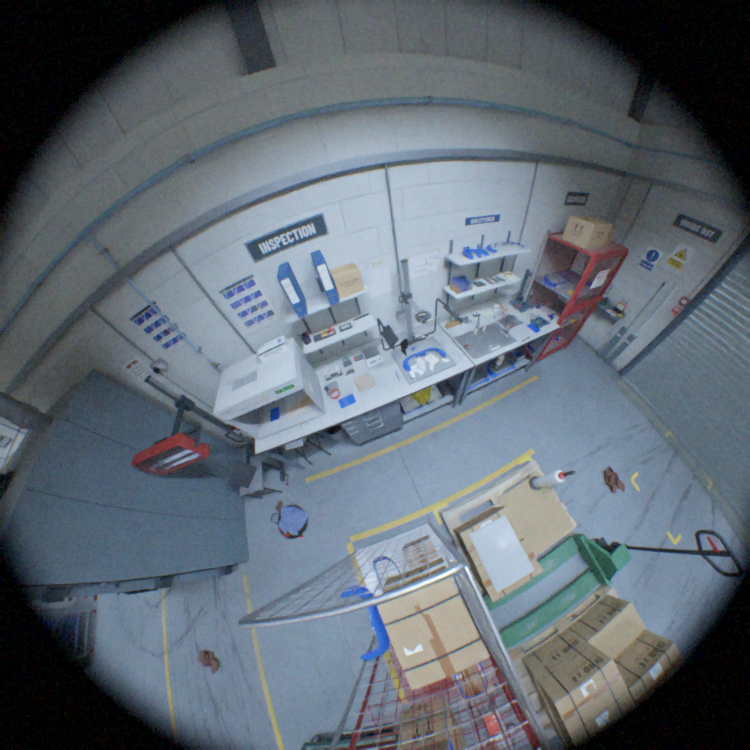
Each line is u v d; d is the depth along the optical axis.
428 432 2.358
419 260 1.525
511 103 0.689
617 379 2.161
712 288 0.808
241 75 0.419
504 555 1.147
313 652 1.136
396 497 1.985
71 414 0.703
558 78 0.571
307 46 0.400
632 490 1.374
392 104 0.660
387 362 1.932
